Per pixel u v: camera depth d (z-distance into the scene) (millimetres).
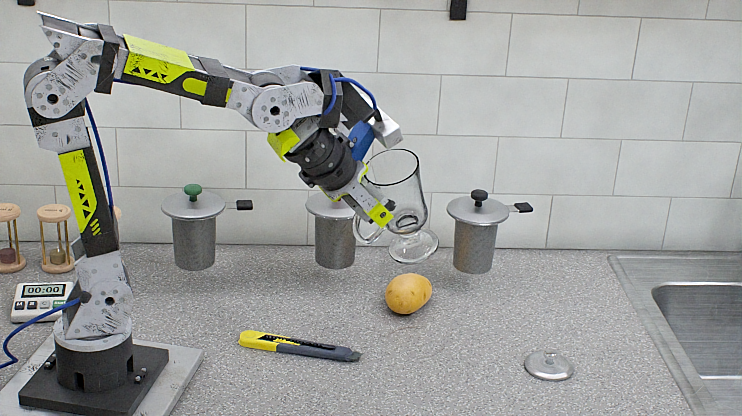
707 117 1689
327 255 1571
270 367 1418
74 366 1279
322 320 1533
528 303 1608
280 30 1581
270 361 1431
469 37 1605
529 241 1766
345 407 1346
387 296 1540
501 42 1612
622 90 1660
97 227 1218
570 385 1416
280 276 1644
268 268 1665
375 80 1625
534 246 1770
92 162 1183
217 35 1578
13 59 1572
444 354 1469
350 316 1547
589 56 1631
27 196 1669
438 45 1607
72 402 1274
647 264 1739
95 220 1212
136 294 1572
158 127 1634
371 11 1578
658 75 1653
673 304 1702
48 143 1161
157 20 1562
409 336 1506
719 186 1745
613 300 1630
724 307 1711
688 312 1709
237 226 1717
